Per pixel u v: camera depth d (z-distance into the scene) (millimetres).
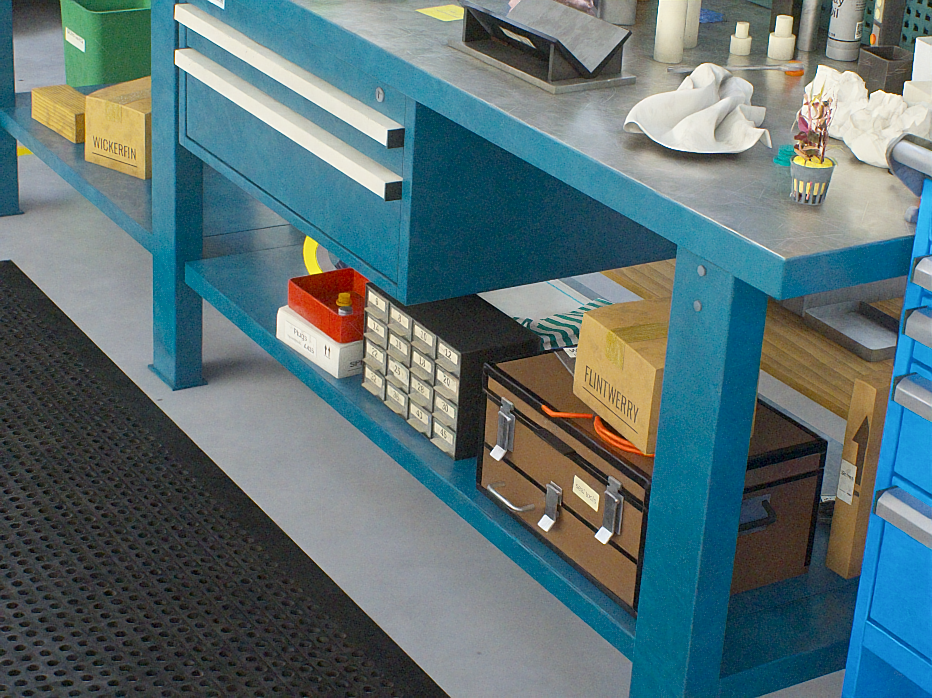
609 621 2646
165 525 3315
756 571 2719
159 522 3321
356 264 3070
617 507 2623
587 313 2696
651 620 2521
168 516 3343
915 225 2252
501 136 2582
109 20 4889
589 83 2682
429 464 3019
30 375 3827
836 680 3013
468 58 2799
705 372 2333
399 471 3565
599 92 2678
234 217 3969
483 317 3089
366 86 2944
